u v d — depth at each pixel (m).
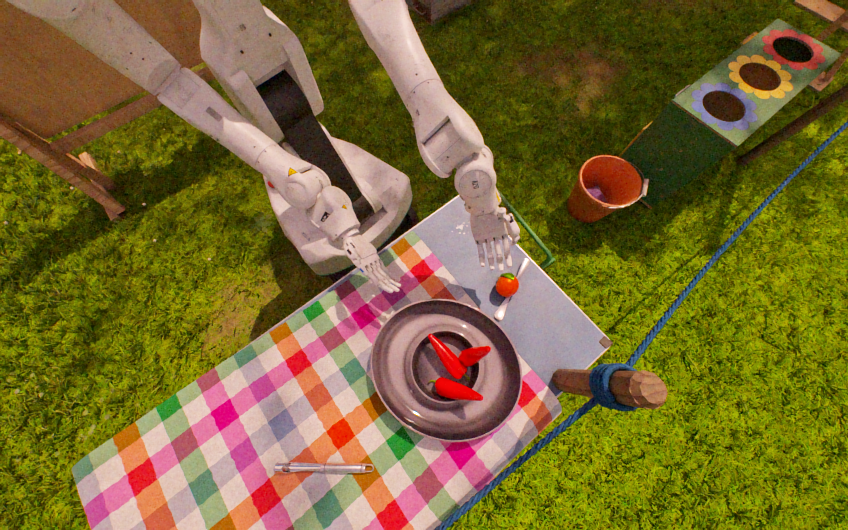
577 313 0.801
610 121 1.794
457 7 2.101
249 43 0.635
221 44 0.621
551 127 1.784
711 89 1.212
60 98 1.296
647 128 1.335
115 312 1.444
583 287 1.460
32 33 1.125
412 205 1.620
